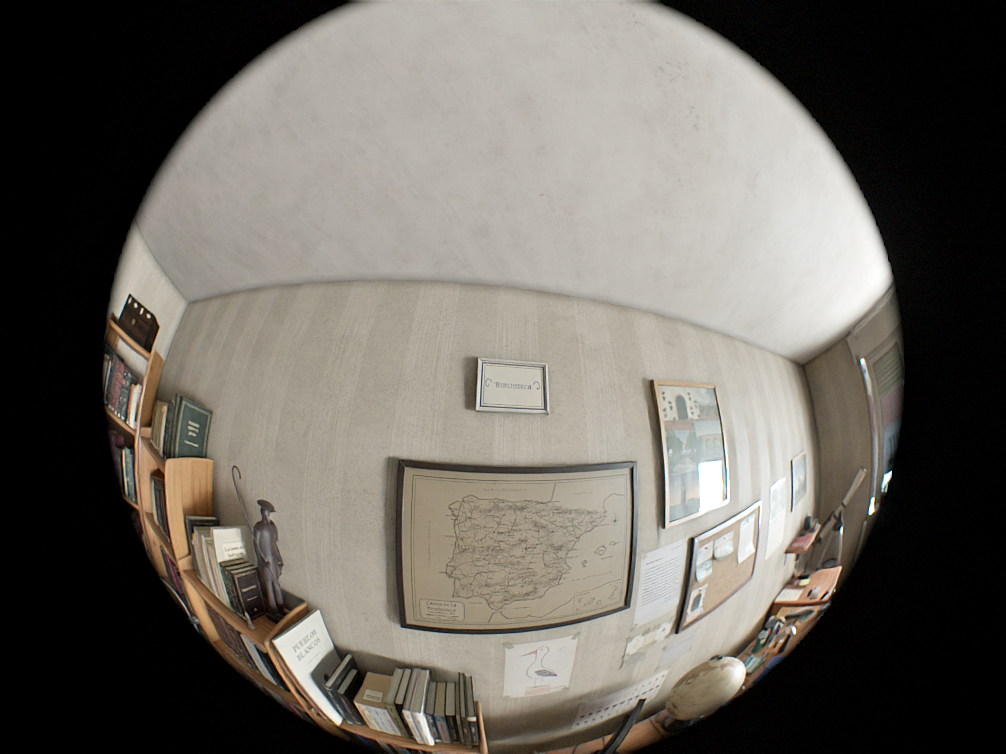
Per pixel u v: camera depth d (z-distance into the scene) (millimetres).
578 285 814
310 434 549
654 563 524
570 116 308
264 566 267
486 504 550
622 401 728
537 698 270
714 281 681
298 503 464
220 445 441
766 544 532
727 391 831
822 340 782
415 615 395
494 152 405
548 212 557
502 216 576
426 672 284
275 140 217
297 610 265
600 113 287
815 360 1027
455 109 300
